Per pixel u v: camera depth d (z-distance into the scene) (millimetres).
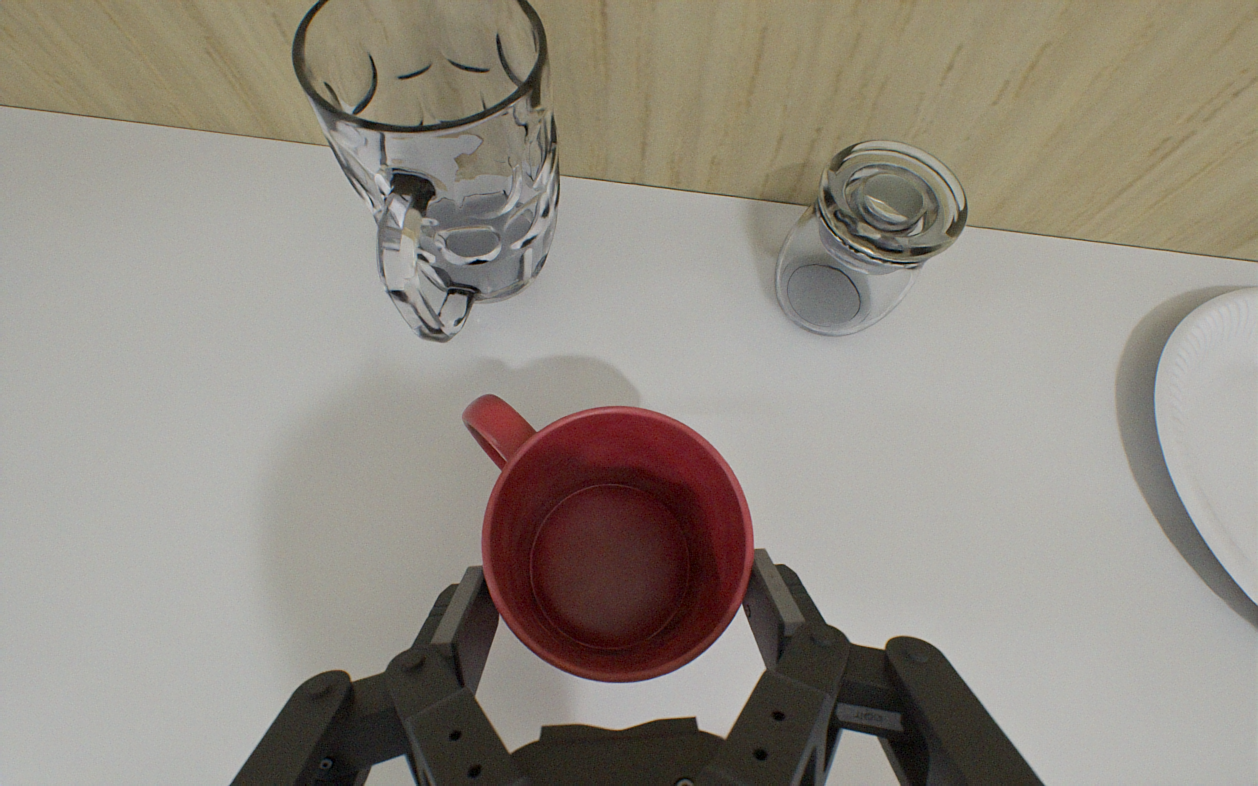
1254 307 292
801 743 86
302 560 233
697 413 270
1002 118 260
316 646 221
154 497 240
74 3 257
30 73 298
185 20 259
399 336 277
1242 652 240
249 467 247
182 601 225
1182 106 245
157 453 248
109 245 288
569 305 290
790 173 305
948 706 97
